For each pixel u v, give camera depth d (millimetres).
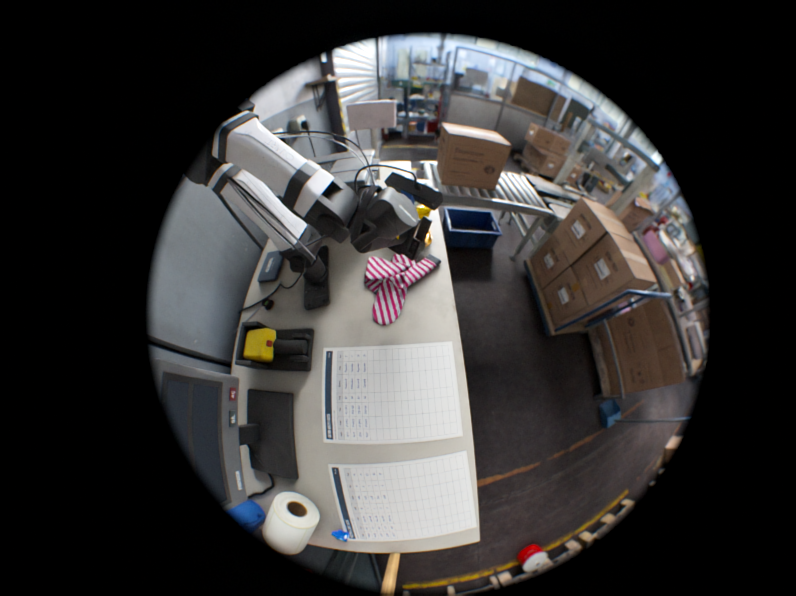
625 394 1218
